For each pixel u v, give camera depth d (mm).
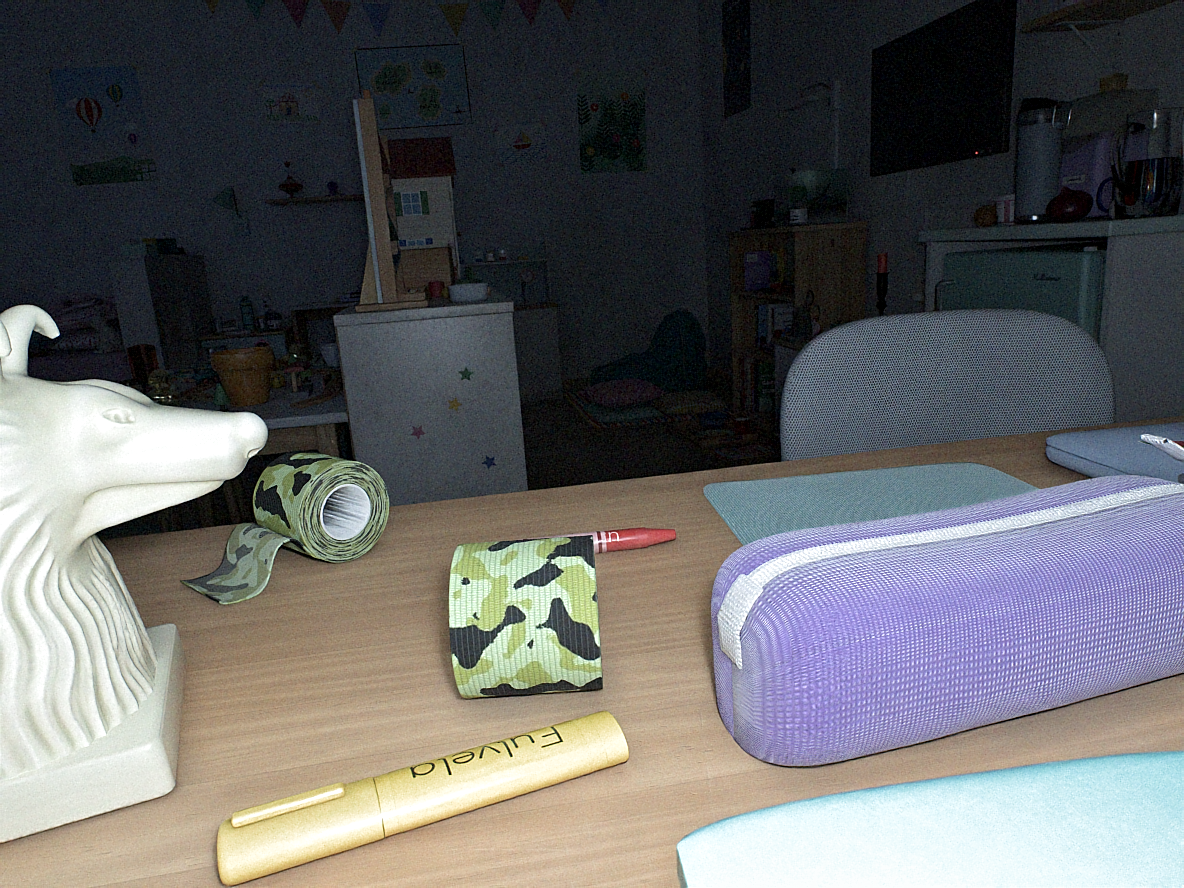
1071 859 111
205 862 222
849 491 489
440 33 4619
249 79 4504
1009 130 2208
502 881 208
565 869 211
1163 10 1827
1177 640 255
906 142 2657
